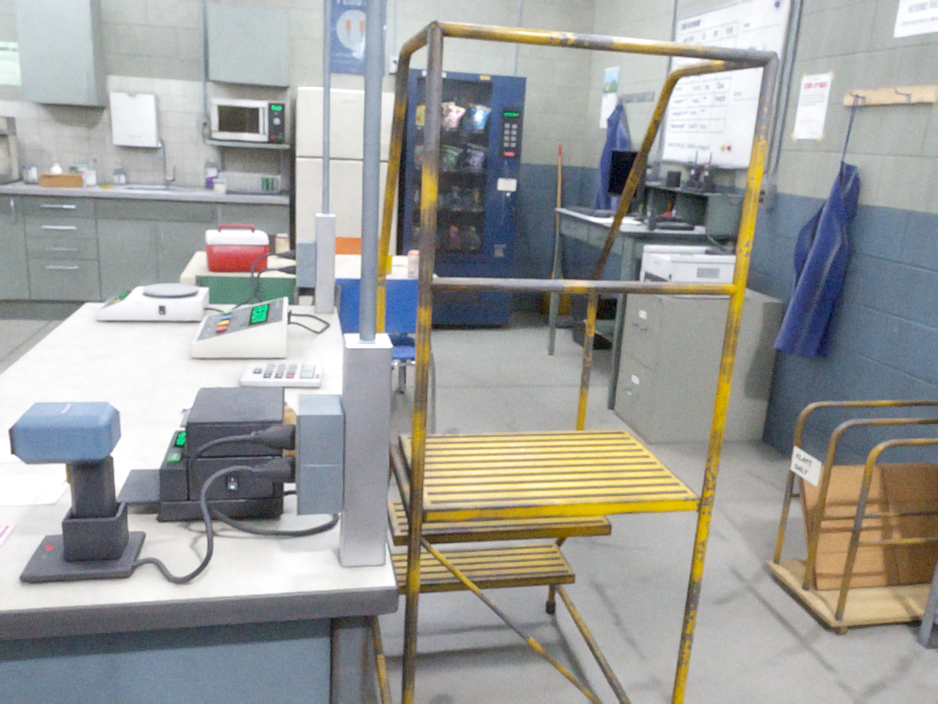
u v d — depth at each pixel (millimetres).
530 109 6412
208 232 3642
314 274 2092
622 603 2529
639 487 1543
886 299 3198
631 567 2749
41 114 5695
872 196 3275
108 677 859
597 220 4529
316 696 919
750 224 1372
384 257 1912
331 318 2080
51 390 1416
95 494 845
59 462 819
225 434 955
